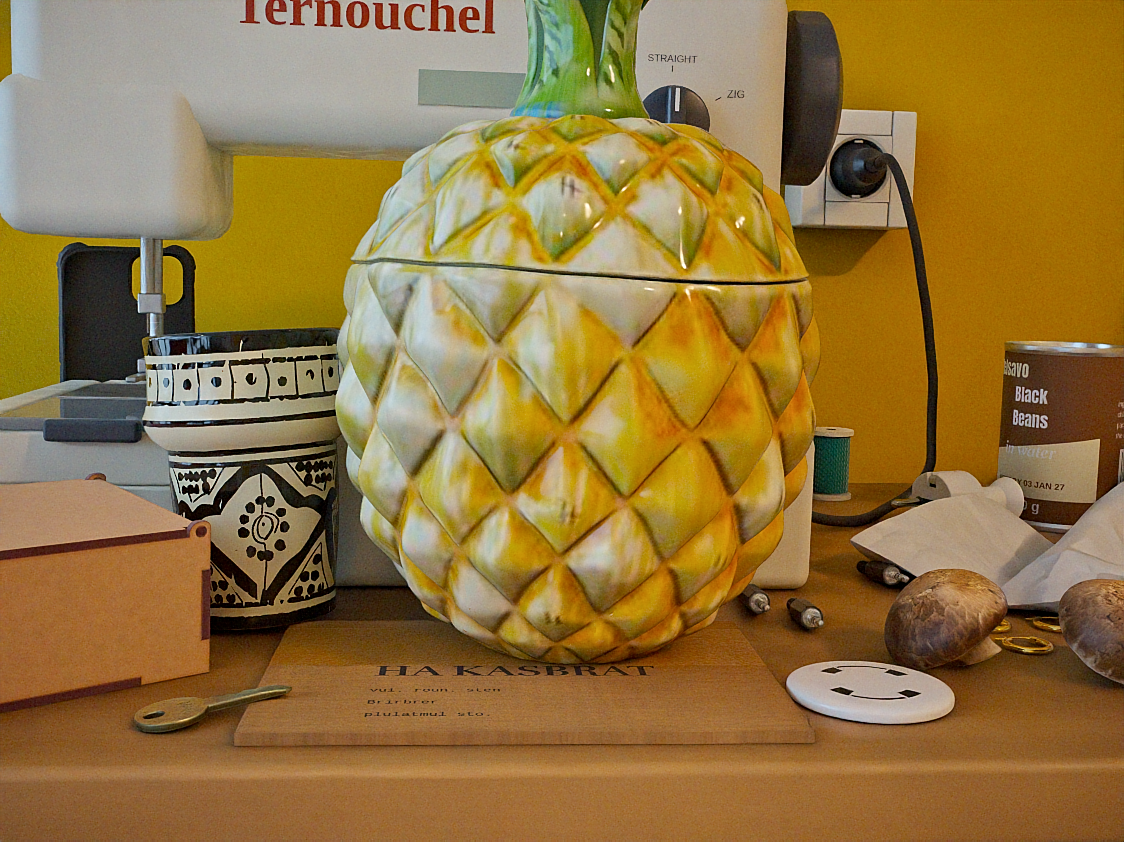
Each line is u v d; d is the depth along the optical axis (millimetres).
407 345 421
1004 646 511
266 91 598
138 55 591
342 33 598
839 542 709
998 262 960
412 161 465
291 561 502
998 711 437
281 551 499
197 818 373
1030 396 754
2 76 888
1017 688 462
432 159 438
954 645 462
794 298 441
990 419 972
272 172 910
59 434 549
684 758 388
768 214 437
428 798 378
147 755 380
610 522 415
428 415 418
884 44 935
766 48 601
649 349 406
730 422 418
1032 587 559
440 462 420
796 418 449
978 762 392
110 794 370
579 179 411
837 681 447
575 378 398
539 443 406
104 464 561
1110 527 597
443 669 455
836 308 954
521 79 606
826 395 960
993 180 953
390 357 432
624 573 417
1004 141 950
